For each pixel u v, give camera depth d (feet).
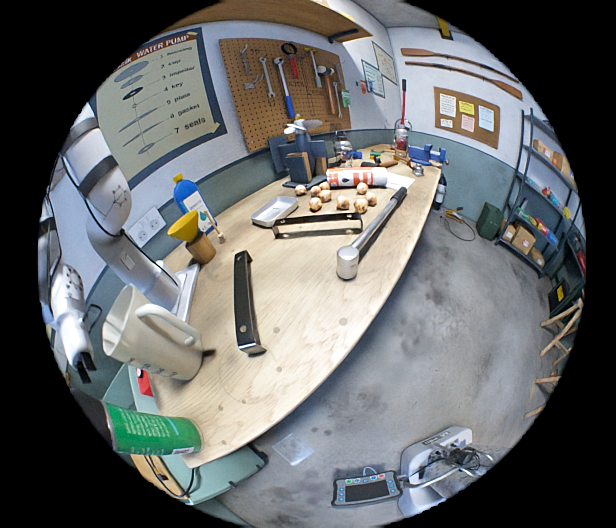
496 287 2.746
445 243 4.460
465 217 5.214
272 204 1.565
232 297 0.882
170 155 1.030
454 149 3.750
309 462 1.322
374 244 0.977
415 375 2.282
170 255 1.449
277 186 2.055
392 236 0.998
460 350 2.224
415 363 2.461
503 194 2.883
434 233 4.887
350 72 1.823
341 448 1.521
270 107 1.484
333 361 0.570
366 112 2.902
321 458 1.384
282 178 2.297
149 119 0.557
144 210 1.064
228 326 0.750
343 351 0.592
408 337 2.905
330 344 0.623
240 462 0.857
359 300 0.742
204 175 1.485
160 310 0.371
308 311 0.752
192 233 0.975
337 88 1.901
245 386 0.524
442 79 1.647
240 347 0.552
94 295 0.601
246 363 0.603
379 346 2.952
